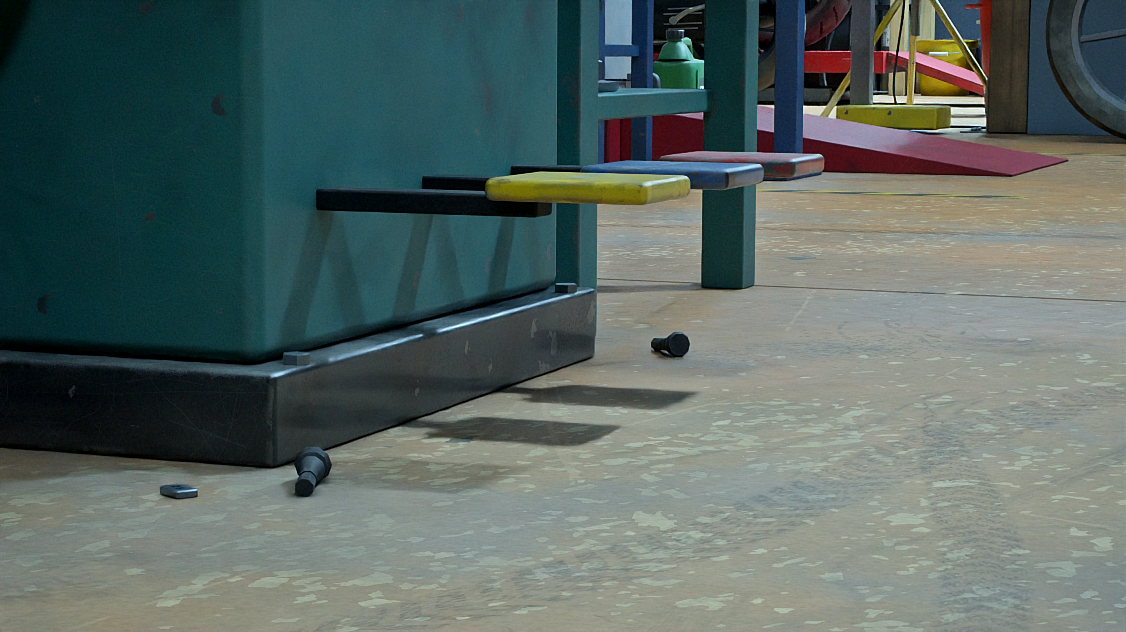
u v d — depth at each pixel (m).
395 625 0.895
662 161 1.413
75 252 1.272
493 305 1.538
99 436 1.255
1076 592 0.955
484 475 1.207
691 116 4.235
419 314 1.430
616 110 1.886
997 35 5.994
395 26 1.377
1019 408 1.441
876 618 0.910
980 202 3.351
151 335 1.260
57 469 1.217
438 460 1.250
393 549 1.029
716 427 1.363
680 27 7.999
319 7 1.285
